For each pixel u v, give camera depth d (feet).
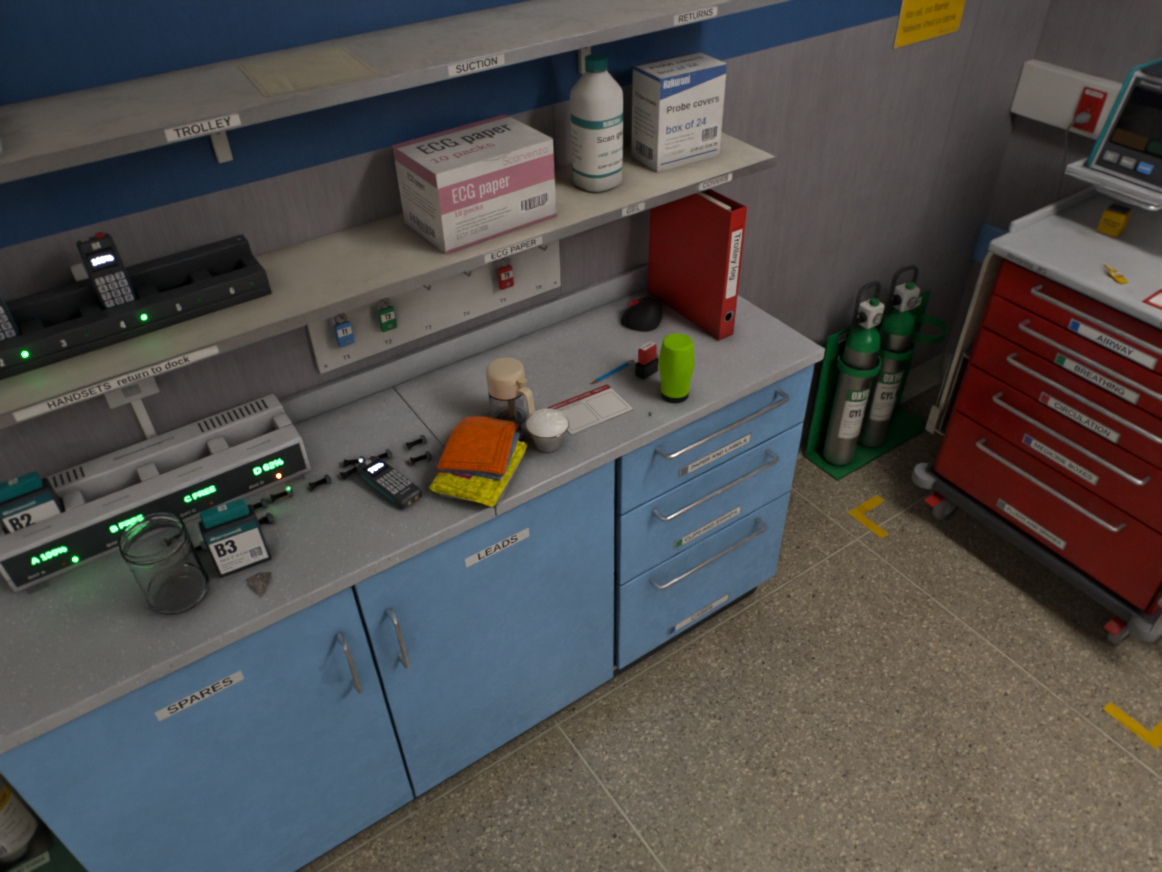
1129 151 6.707
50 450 5.008
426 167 4.800
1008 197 9.317
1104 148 6.846
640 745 7.160
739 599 8.251
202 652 4.473
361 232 5.284
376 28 4.798
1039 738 7.123
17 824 5.408
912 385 10.676
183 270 4.629
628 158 6.050
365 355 5.851
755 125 6.855
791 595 8.321
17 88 4.013
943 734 7.172
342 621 4.997
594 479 5.643
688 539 6.716
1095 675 7.567
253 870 5.784
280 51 4.541
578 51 5.579
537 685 6.599
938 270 9.657
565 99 5.734
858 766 6.975
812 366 6.425
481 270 6.026
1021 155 9.018
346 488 5.313
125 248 4.658
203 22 4.304
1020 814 6.643
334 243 5.183
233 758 5.085
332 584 4.748
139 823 4.924
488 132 5.173
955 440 8.200
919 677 7.594
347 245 5.160
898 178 8.315
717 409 5.961
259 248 5.083
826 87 7.086
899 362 9.074
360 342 5.773
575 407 5.860
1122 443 6.801
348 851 6.544
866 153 7.835
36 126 3.788
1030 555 7.928
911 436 10.004
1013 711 7.318
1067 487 7.370
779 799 6.781
